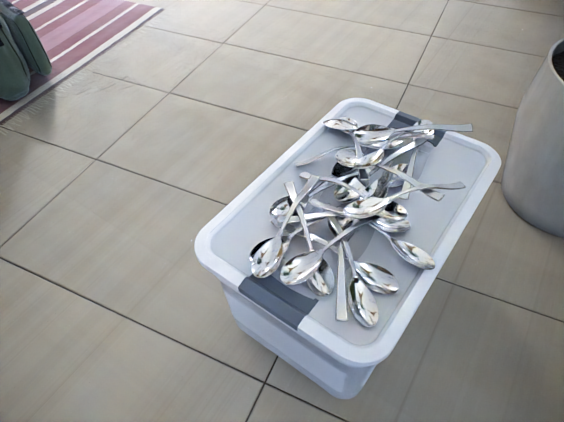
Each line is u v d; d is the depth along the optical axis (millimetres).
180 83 1239
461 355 697
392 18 1478
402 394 659
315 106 1152
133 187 966
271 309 497
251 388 671
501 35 1384
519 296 766
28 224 900
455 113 1120
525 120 771
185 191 955
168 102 1179
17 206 935
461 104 1145
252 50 1354
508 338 715
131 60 1330
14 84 1132
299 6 1553
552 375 673
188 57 1336
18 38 1136
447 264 813
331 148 663
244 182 970
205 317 752
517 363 687
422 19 1469
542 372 677
